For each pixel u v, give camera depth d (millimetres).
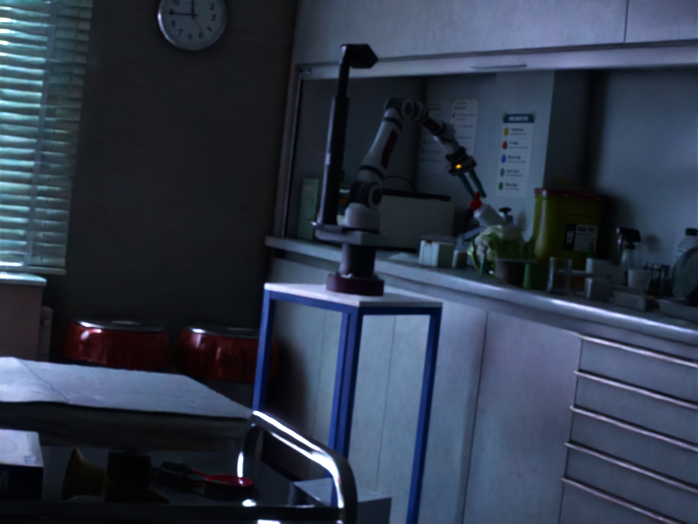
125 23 5208
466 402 4131
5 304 4909
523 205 4701
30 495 1935
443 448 4230
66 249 5193
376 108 5656
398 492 4463
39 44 4989
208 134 5399
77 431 3008
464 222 5368
